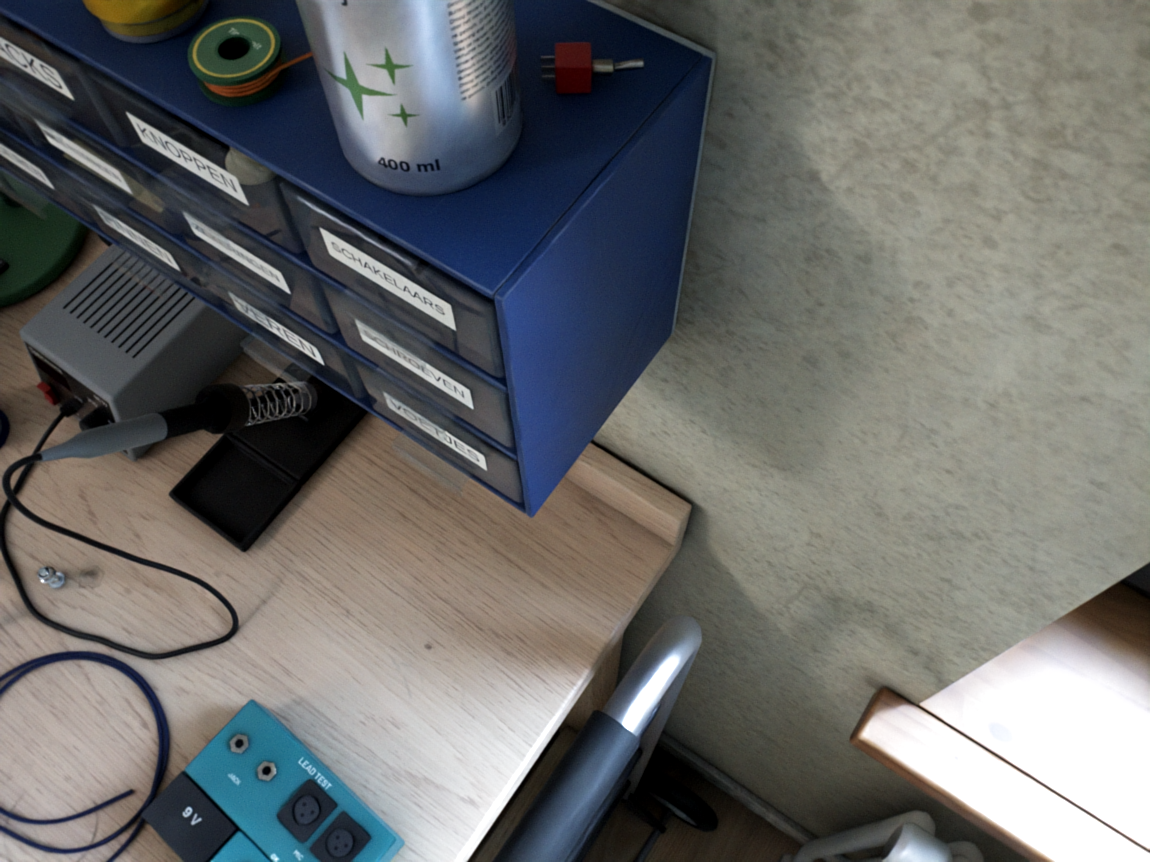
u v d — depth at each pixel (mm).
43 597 726
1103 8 263
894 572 602
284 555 739
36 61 400
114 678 698
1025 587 523
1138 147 288
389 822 652
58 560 740
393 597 723
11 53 411
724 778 1427
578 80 343
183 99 351
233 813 618
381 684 694
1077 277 341
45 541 747
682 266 475
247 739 637
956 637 620
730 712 1124
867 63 324
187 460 777
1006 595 541
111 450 595
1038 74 290
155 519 754
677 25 362
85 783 665
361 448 780
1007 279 361
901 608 636
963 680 759
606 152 337
